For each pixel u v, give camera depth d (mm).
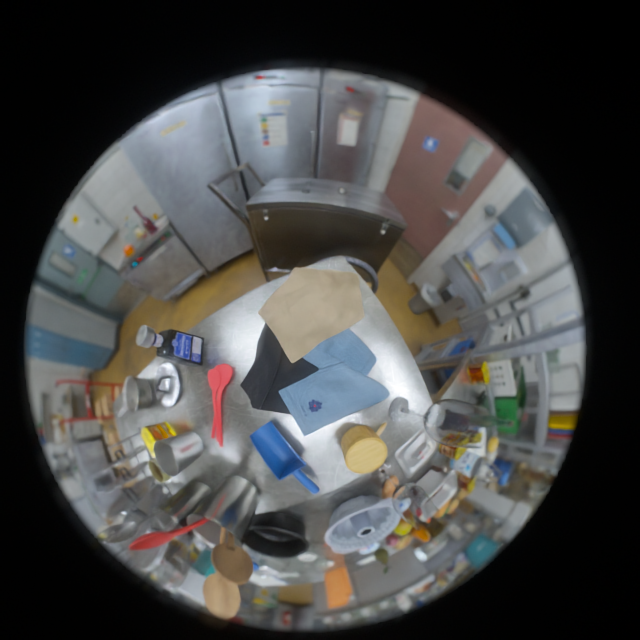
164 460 177
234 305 355
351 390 292
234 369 319
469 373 360
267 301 338
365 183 939
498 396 321
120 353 1203
